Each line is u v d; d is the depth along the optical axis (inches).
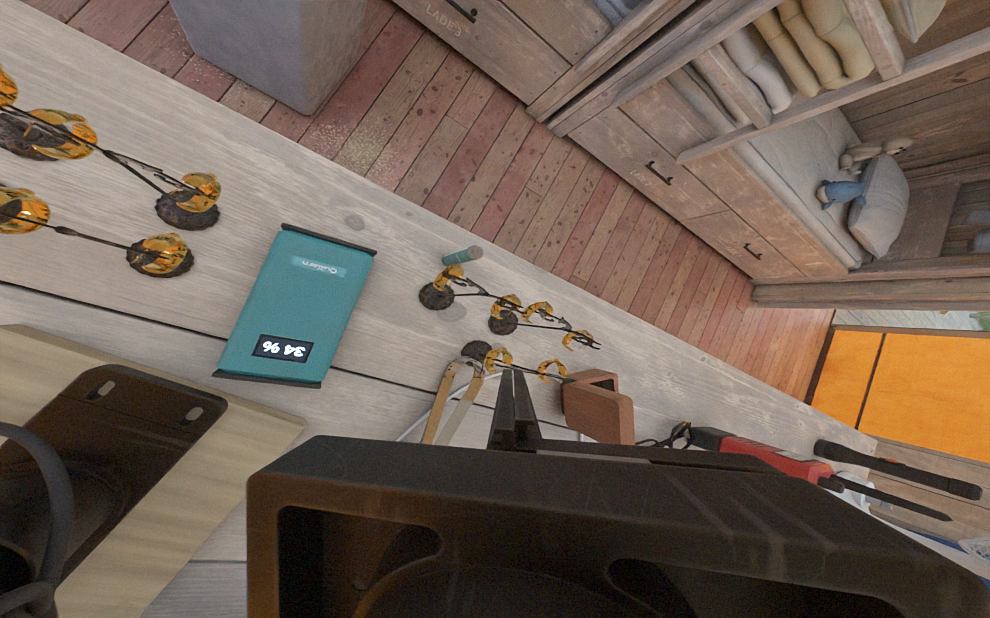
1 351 6.17
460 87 46.88
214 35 30.17
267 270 7.73
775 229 59.49
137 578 7.19
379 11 41.77
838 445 22.17
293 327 8.01
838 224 60.26
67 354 6.54
